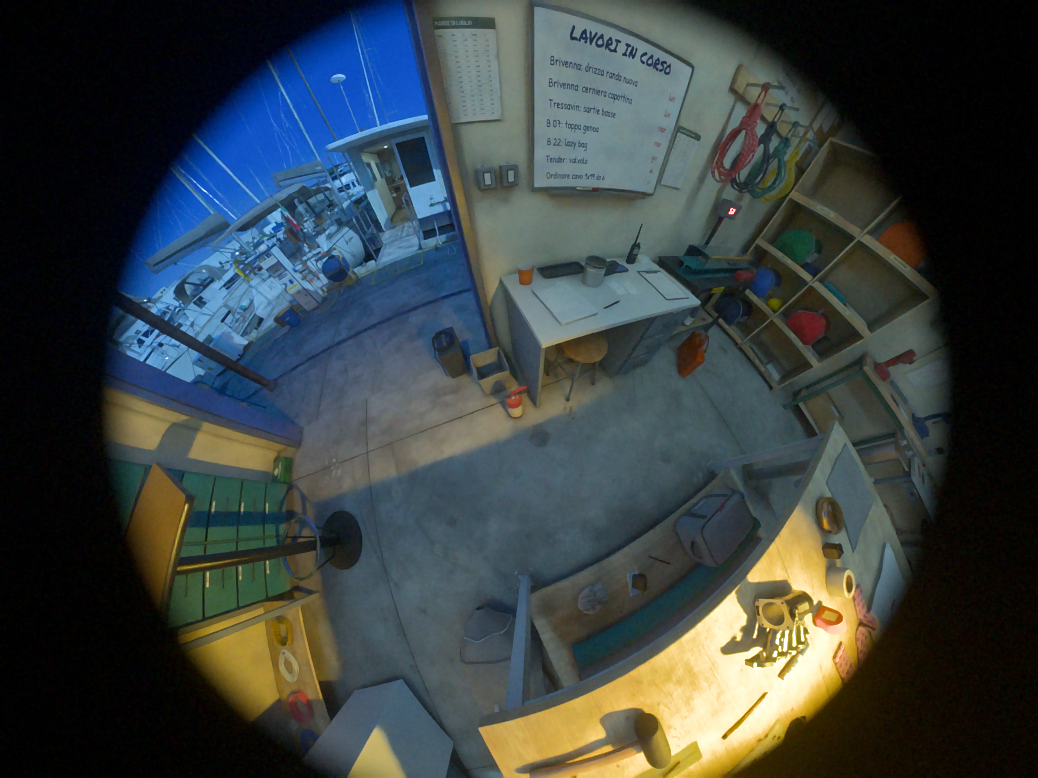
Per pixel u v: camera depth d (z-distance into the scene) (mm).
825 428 998
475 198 601
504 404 1468
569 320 791
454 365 1451
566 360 1639
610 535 1046
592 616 721
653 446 1291
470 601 879
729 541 644
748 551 710
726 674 161
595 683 209
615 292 915
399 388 1555
